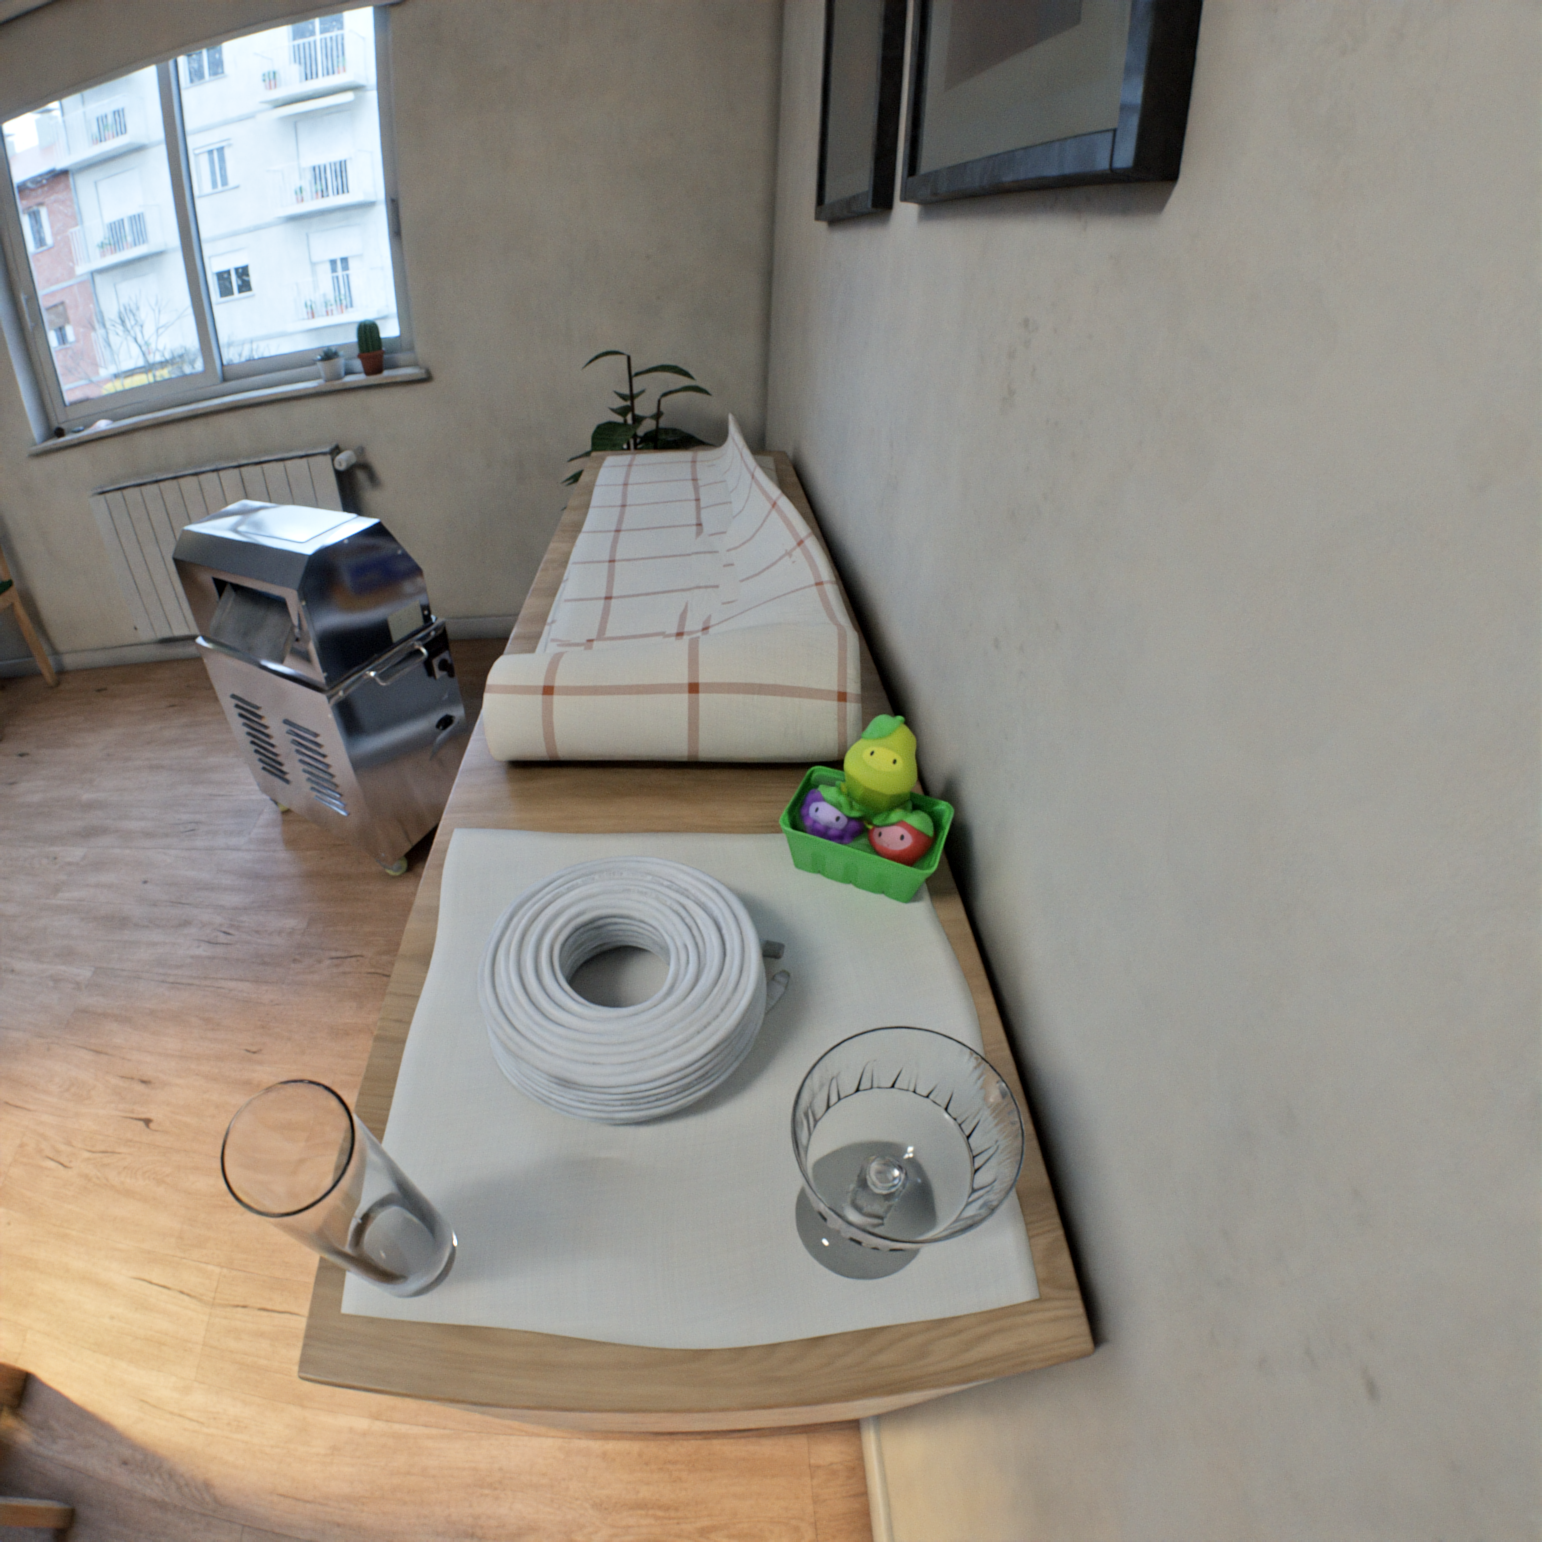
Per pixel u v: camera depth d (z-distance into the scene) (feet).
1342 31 0.404
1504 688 0.438
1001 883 1.612
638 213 5.178
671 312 5.776
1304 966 0.693
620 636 2.592
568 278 5.498
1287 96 0.512
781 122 4.575
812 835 1.703
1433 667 0.516
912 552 2.225
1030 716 1.452
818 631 2.041
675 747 1.956
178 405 5.903
